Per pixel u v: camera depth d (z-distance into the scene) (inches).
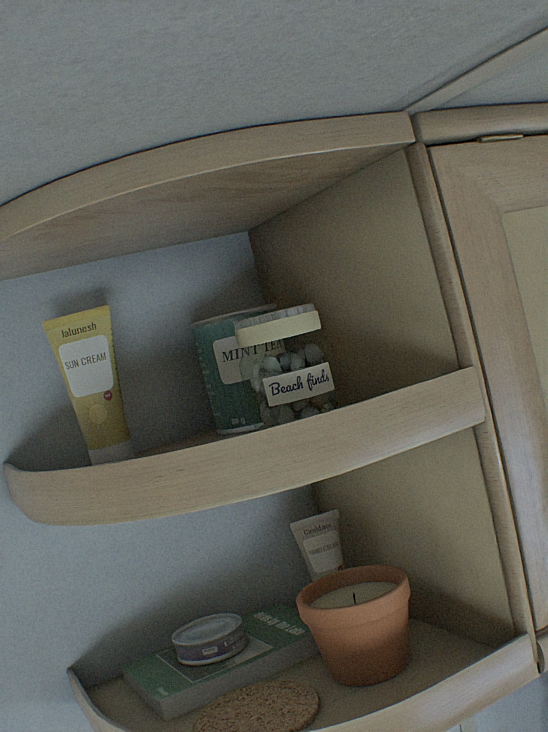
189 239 29.06
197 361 29.82
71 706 26.82
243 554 30.11
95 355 24.80
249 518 30.32
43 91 12.52
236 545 30.01
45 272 27.56
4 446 26.56
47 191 18.66
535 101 22.57
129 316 28.80
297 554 31.09
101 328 25.01
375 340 24.64
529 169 22.00
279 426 18.46
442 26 14.01
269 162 18.78
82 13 9.97
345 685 22.88
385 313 23.77
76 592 27.27
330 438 18.67
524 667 20.83
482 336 20.81
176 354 29.49
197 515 29.43
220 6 10.95
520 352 21.35
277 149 18.56
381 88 17.66
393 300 23.22
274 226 28.78
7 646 26.05
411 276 22.12
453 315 20.87
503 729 35.23
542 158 22.29
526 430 21.26
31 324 27.24
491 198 21.29
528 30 15.21
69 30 10.40
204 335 26.89
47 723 26.39
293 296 28.83
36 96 12.65
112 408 24.69
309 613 22.52
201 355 27.33
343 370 26.90
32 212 18.93
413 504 24.95
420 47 15.09
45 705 26.42
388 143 19.93
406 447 19.53
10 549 26.39
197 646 25.17
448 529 23.48
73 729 26.77
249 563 30.19
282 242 28.54
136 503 18.87
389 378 24.46
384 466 26.01
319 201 25.53
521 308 21.55
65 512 20.17
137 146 17.69
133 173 18.08
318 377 22.11
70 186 18.42
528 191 21.94
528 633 21.07
